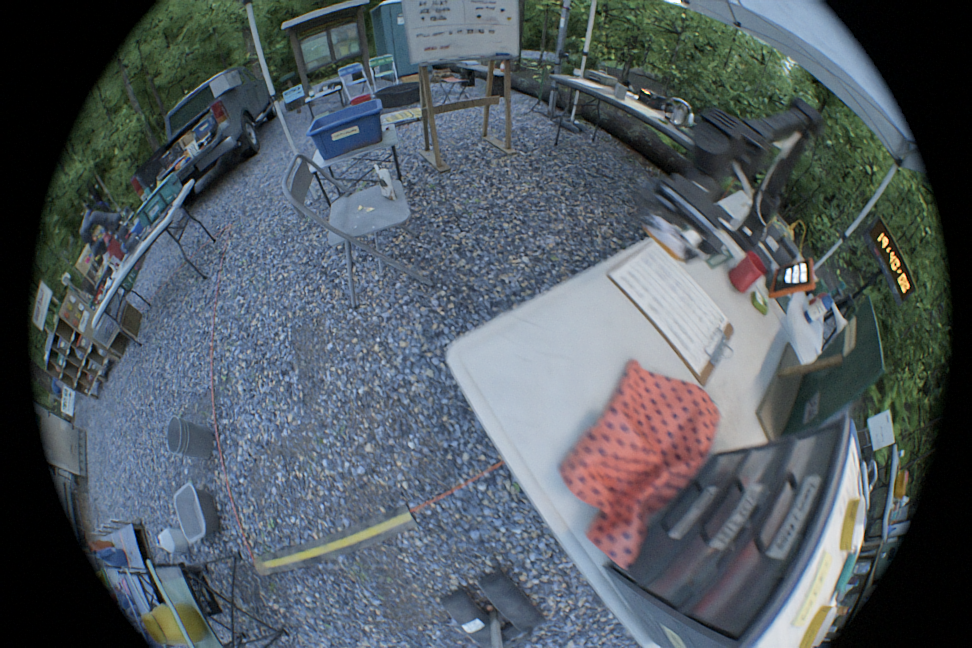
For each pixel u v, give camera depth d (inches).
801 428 10.13
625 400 14.94
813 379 12.35
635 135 90.65
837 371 8.38
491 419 15.13
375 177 76.44
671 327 18.09
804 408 11.40
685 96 110.33
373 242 60.99
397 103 116.18
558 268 58.36
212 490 29.44
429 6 33.40
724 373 16.51
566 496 13.00
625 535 9.68
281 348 46.97
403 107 117.39
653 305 18.98
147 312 49.47
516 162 80.94
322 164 49.24
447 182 73.44
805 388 13.19
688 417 13.18
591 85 61.83
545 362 16.88
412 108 114.91
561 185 74.68
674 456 12.65
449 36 43.37
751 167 7.69
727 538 5.97
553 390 16.02
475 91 133.09
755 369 16.61
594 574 10.47
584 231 65.09
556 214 67.97
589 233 64.24
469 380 16.21
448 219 65.16
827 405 7.92
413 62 45.93
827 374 9.95
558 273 57.61
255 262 59.35
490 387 16.04
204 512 23.33
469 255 59.29
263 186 82.07
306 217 67.86
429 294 54.01
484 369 16.57
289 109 160.36
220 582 17.78
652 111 54.78
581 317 18.52
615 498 12.63
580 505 12.71
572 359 17.01
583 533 11.86
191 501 25.19
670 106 49.64
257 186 82.92
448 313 52.13
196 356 43.52
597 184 76.91
